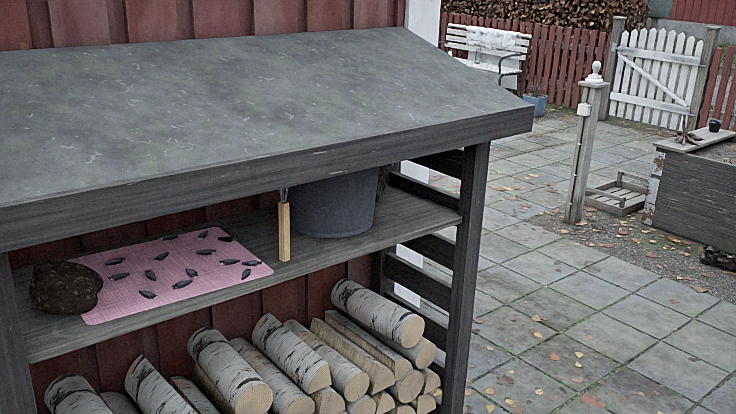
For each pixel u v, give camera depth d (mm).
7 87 1289
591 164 6134
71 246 1656
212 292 1469
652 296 3784
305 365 1792
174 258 1618
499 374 3040
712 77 6741
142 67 1481
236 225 1822
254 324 2115
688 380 3041
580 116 4530
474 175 1867
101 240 1681
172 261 1602
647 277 4008
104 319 1349
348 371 1879
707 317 3580
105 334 1314
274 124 1392
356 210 1752
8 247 1016
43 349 1246
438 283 2111
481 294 3743
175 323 1899
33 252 1582
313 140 1370
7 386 1188
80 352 1758
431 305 3610
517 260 4170
